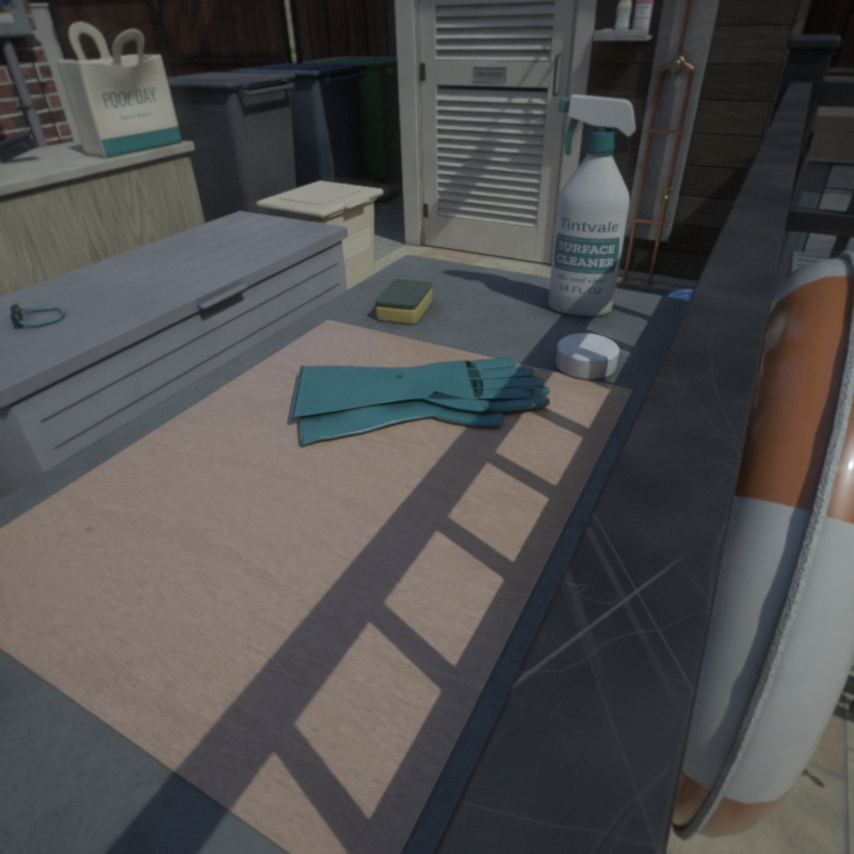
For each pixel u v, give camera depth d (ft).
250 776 1.190
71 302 6.235
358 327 2.885
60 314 5.906
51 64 12.057
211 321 6.580
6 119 10.909
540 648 0.322
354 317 2.990
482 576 1.596
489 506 1.821
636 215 10.748
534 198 11.767
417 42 11.299
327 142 13.954
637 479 0.435
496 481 1.917
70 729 1.281
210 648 1.434
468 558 1.650
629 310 2.980
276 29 20.122
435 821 1.119
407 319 2.888
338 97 13.856
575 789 0.263
